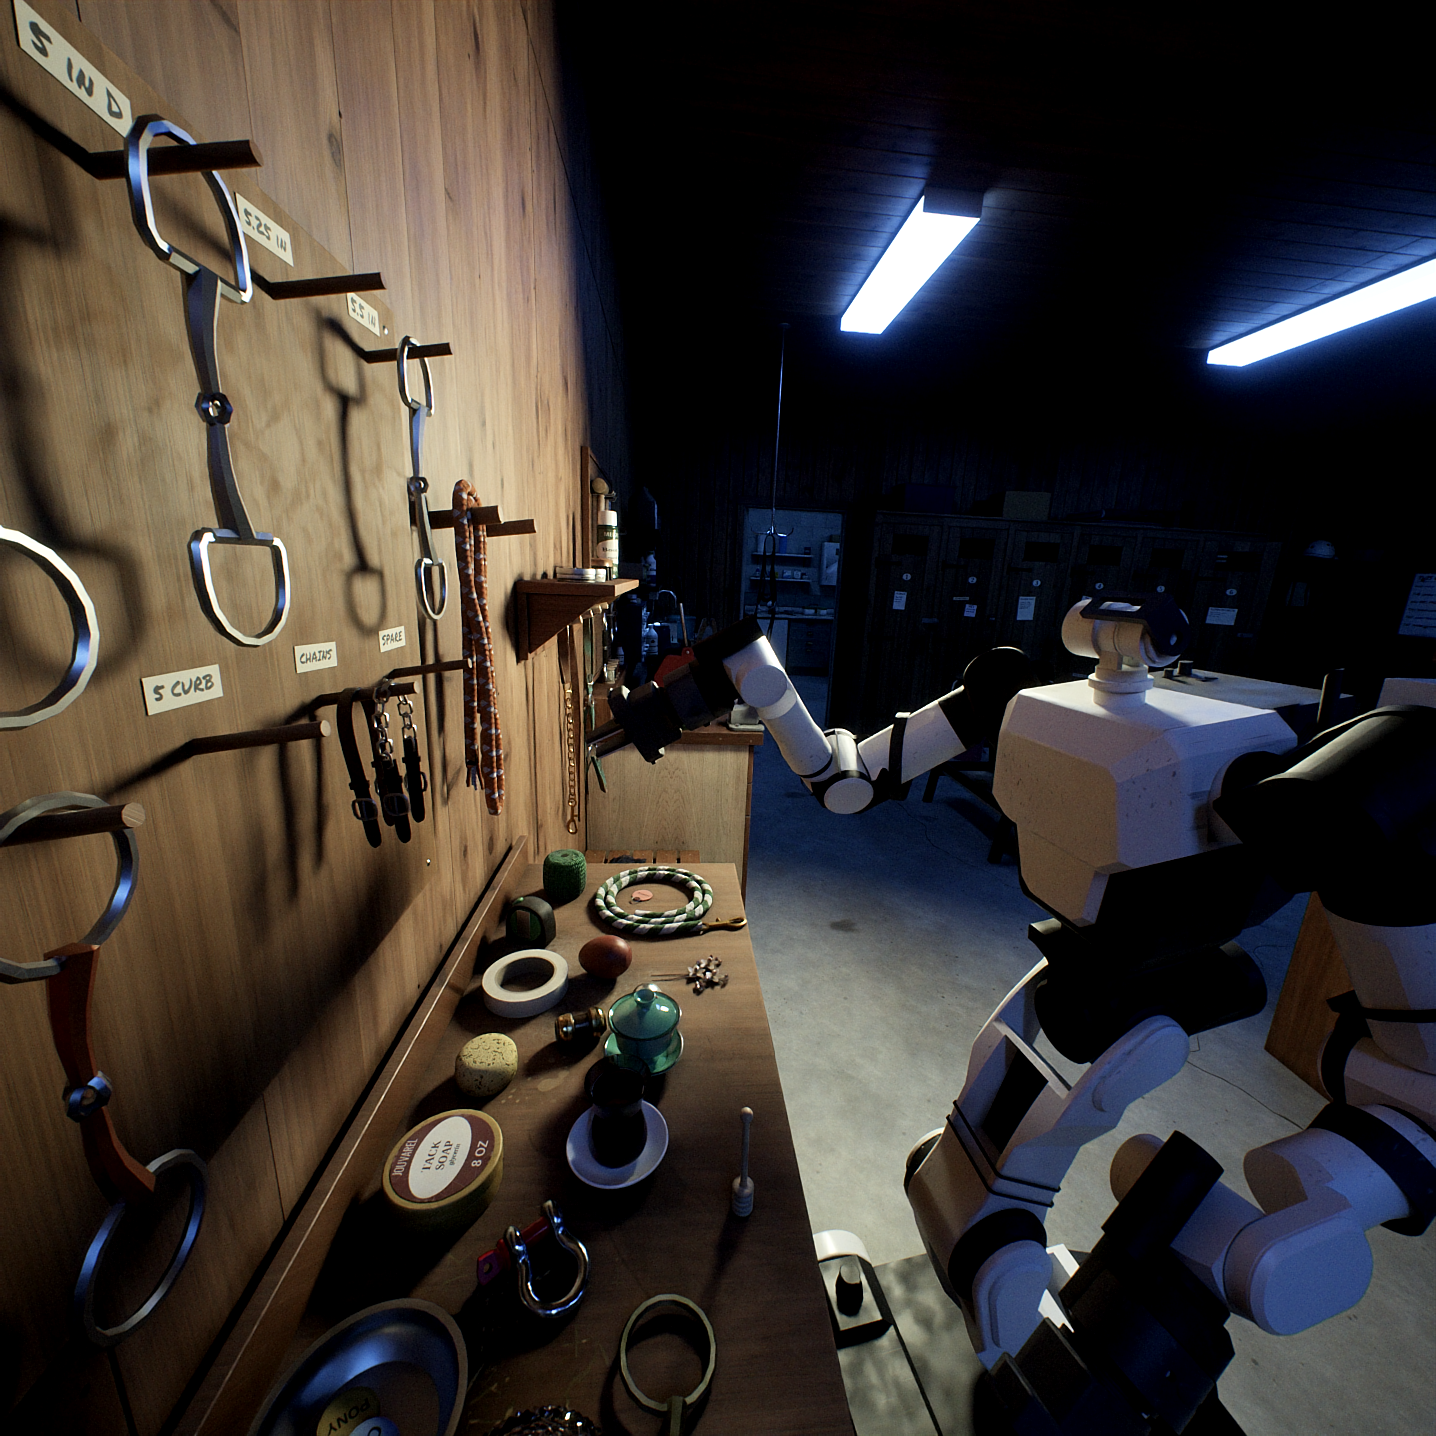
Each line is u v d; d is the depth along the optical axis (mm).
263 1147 462
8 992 262
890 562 5150
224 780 387
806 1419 427
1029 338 3763
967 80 1863
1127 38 1696
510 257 1082
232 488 325
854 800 943
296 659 457
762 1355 461
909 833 3634
